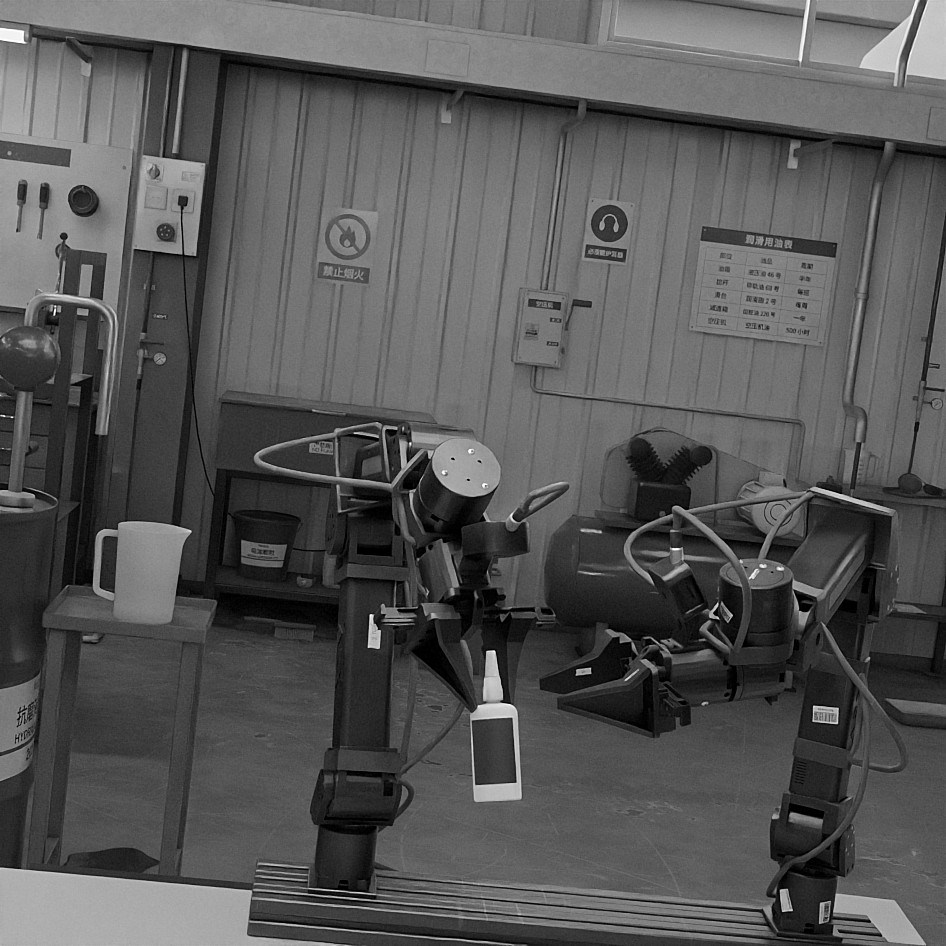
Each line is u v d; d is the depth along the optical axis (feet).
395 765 5.696
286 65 23.255
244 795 15.362
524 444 24.646
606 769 17.733
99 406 11.481
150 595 11.484
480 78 21.985
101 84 23.618
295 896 5.704
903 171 24.640
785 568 4.862
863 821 16.960
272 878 5.861
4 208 23.536
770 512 22.470
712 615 4.935
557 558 22.520
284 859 13.804
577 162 24.261
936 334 24.955
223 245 23.992
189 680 11.286
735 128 24.322
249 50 21.714
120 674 19.252
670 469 22.874
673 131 24.269
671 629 22.722
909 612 24.279
